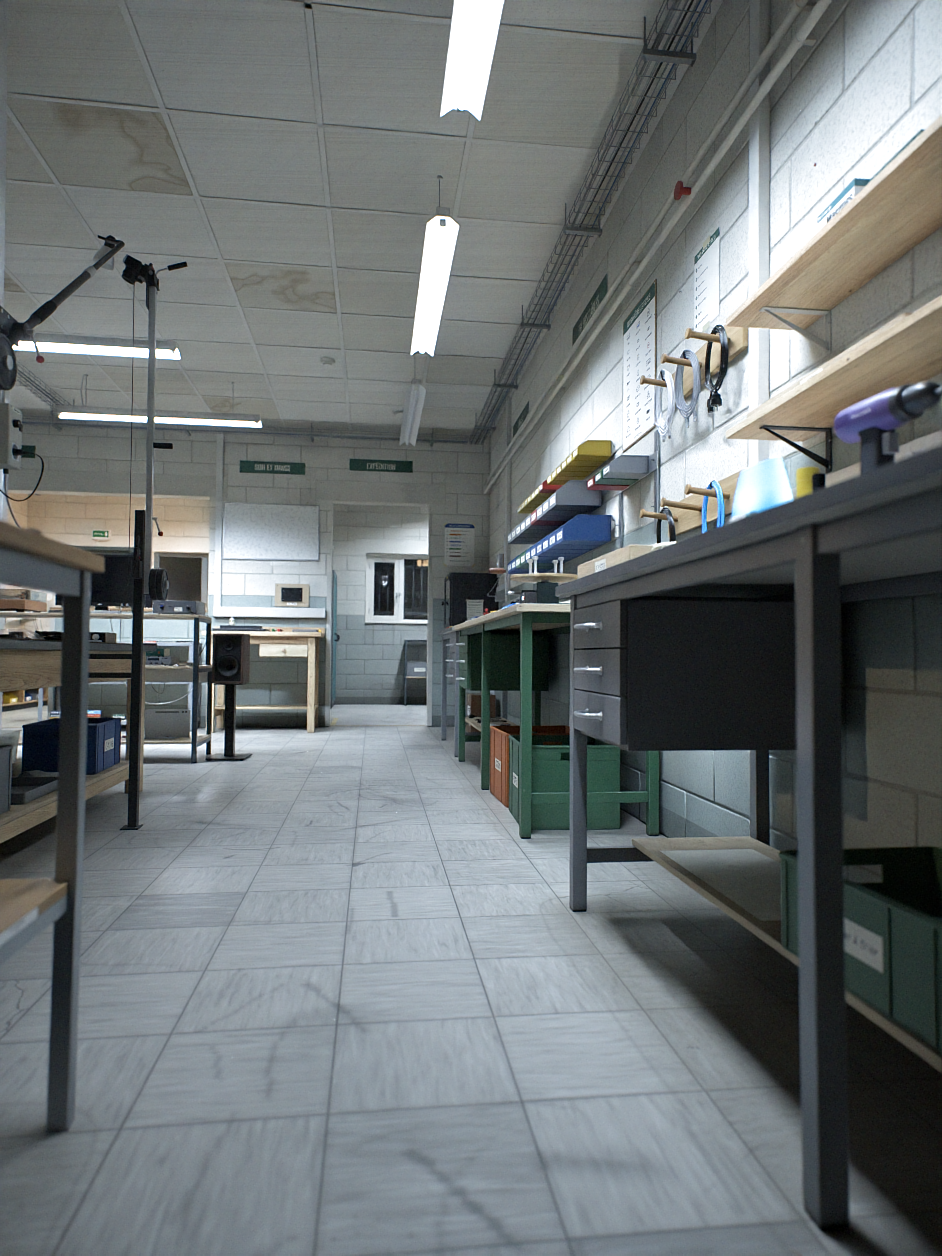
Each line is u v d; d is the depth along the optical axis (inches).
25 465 298.23
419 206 157.67
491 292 194.24
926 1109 50.41
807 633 41.04
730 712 73.19
